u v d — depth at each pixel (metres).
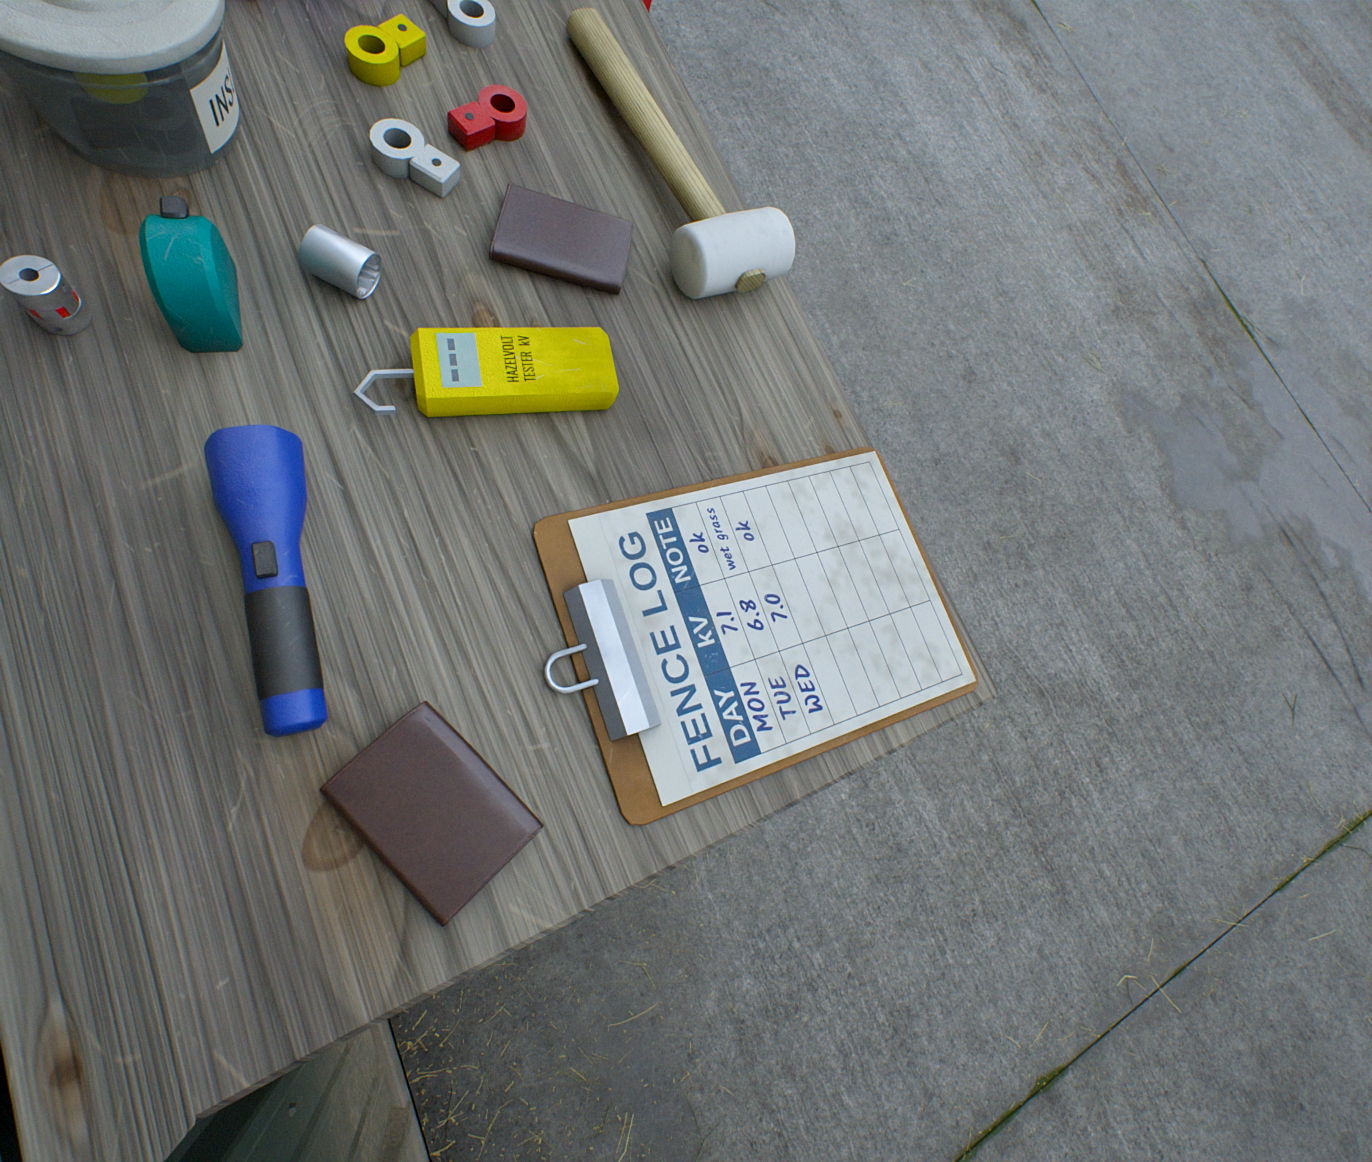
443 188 0.574
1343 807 1.787
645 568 0.523
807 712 0.523
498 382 0.508
